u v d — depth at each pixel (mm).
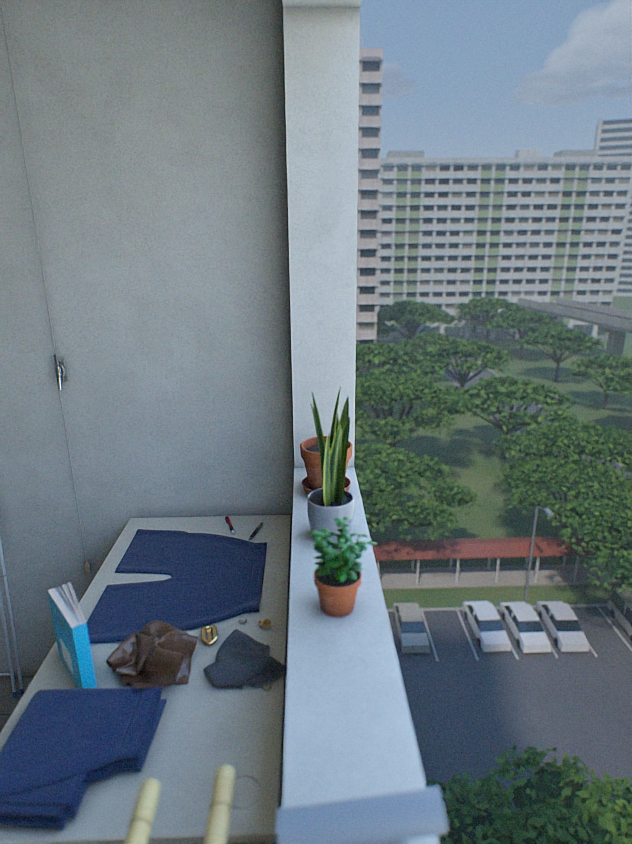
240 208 1821
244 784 1089
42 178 1776
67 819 1022
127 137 1747
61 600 1331
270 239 1854
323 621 1143
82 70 1687
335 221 1653
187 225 1833
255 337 1953
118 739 1143
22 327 1919
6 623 2288
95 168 1772
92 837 995
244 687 1322
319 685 981
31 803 1018
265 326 1942
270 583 1716
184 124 1740
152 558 1846
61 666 1392
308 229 1658
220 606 1604
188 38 1670
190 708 1265
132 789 1081
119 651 1363
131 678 1338
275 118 1743
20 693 2276
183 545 1921
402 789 796
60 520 2150
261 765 1128
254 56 1689
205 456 2086
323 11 1488
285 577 1745
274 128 1751
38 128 1732
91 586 1708
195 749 1164
